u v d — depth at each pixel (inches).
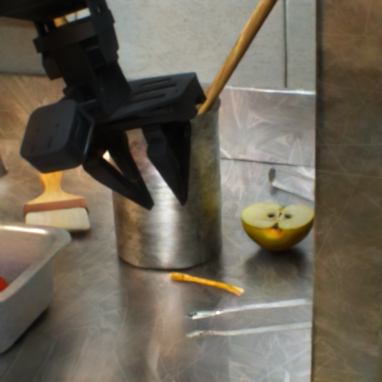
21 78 48.47
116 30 46.34
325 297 15.76
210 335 28.89
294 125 43.43
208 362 27.58
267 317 30.11
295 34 42.76
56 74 27.18
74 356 28.17
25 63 49.24
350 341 15.89
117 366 27.54
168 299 31.61
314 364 16.41
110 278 33.34
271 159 44.57
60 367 27.56
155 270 33.84
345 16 13.78
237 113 44.35
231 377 26.72
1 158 44.43
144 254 33.66
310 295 31.45
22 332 29.22
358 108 14.25
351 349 15.95
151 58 46.17
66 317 30.60
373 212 14.82
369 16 13.63
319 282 15.71
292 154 44.04
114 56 27.96
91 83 26.69
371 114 14.21
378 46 13.75
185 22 44.71
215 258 34.63
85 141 25.57
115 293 32.18
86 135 25.66
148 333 29.40
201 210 33.32
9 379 26.96
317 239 15.44
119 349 28.50
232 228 37.29
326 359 16.23
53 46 26.43
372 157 14.47
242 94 43.87
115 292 32.25
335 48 14.03
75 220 37.51
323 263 15.52
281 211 35.12
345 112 14.36
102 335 29.37
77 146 25.20
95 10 26.41
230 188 41.66
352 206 14.92
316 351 16.27
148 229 33.18
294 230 33.56
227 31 44.04
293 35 42.82
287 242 33.84
